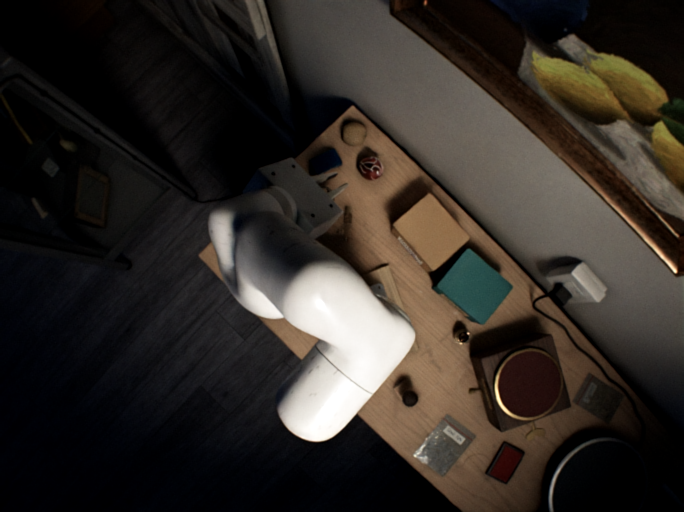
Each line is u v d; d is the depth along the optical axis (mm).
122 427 1801
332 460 1820
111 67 1825
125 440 1800
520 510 974
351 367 474
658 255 516
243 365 1819
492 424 938
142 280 1814
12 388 1791
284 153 1837
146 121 1825
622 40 345
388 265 976
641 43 332
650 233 510
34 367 1795
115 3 1830
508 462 962
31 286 1801
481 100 629
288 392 488
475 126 704
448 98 696
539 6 385
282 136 1619
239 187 1830
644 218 503
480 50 503
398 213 979
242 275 534
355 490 1820
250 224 524
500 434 976
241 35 1107
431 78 685
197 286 1819
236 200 600
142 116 1825
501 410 885
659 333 733
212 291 1821
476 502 972
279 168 708
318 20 805
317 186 743
